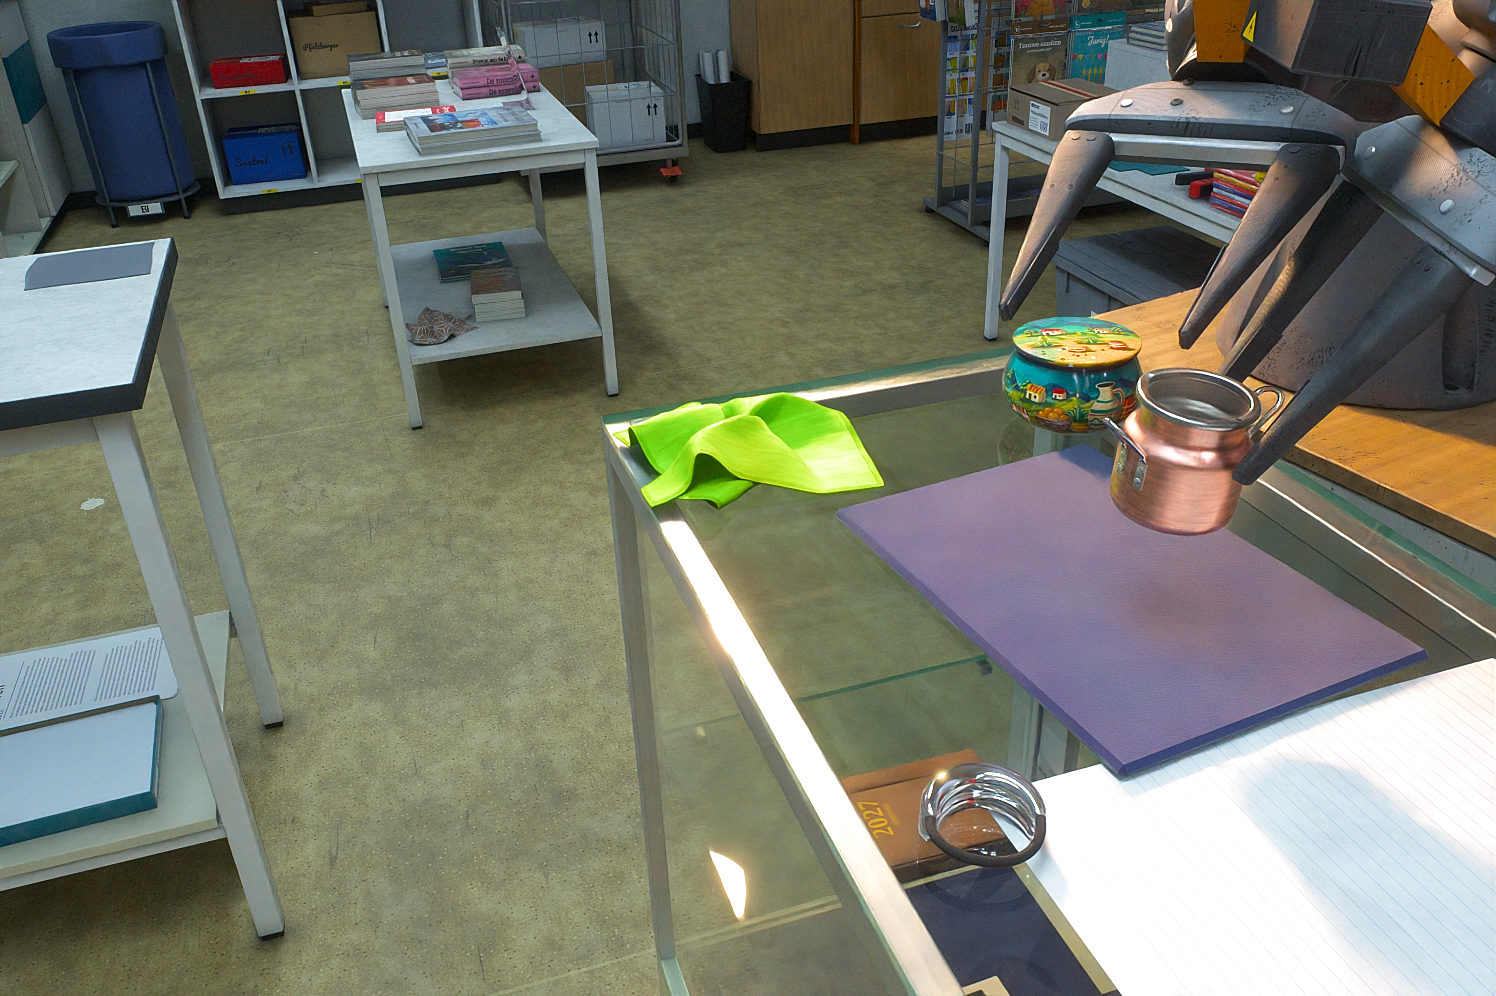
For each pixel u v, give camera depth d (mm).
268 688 2179
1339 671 630
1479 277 497
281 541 2805
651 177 5485
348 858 1934
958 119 4647
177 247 4843
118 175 5023
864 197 5069
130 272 1707
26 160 4832
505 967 1738
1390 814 553
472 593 2584
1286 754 590
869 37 5632
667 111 5463
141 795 1679
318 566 2704
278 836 1982
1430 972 479
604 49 5427
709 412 876
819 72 5671
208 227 5072
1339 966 483
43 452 3265
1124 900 516
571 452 3140
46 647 2045
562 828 1972
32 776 1731
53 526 2910
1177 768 584
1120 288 3142
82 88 4874
